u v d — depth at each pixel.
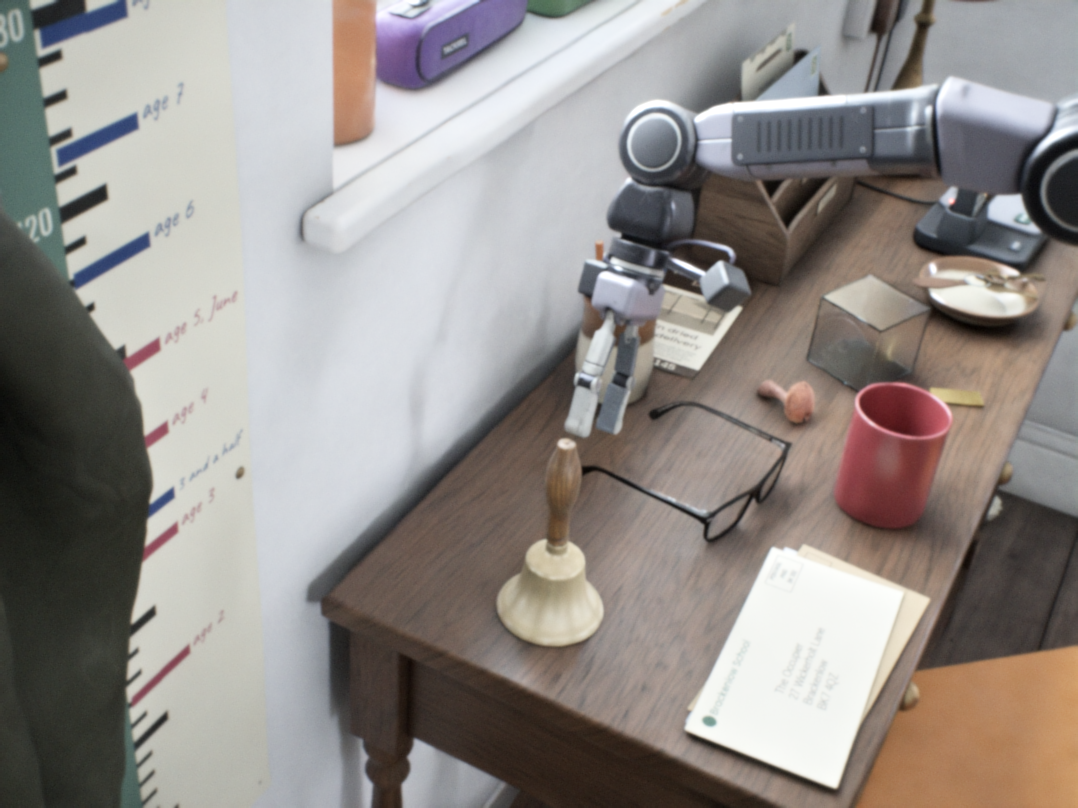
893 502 1.157
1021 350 1.432
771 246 1.478
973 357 1.413
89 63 0.670
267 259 0.868
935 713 1.258
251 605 0.997
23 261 0.522
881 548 1.153
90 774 0.744
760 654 1.033
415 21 1.021
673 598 1.082
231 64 0.769
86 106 0.678
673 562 1.117
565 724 0.988
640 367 1.266
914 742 1.227
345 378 1.012
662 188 0.955
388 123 0.998
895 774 1.195
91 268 0.722
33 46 0.635
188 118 0.750
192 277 0.802
